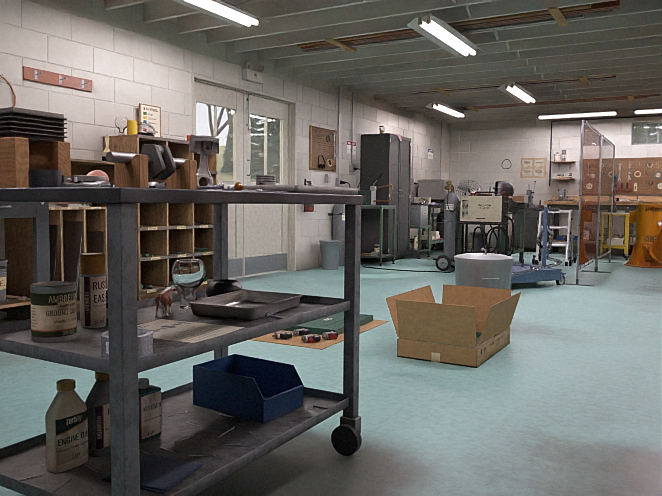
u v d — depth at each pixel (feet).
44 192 4.190
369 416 7.965
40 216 12.650
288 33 19.828
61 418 4.950
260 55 22.021
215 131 20.834
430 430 7.490
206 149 6.300
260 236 23.281
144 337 4.347
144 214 17.243
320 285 20.611
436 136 37.699
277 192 5.299
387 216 28.718
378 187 28.155
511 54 21.641
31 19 14.549
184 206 17.842
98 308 5.477
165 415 6.343
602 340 12.585
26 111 4.746
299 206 24.878
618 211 35.091
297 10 16.514
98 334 5.228
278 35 20.019
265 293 6.934
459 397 8.784
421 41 20.444
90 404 5.261
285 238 24.642
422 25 16.616
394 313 11.226
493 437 7.280
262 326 5.294
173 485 4.740
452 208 25.490
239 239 22.131
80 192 4.011
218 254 7.516
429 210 32.126
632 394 8.985
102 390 5.313
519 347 11.904
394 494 5.827
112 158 4.063
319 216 26.248
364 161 29.136
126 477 3.993
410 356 10.958
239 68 21.253
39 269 12.682
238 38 19.167
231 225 21.785
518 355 11.269
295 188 5.614
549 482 6.105
